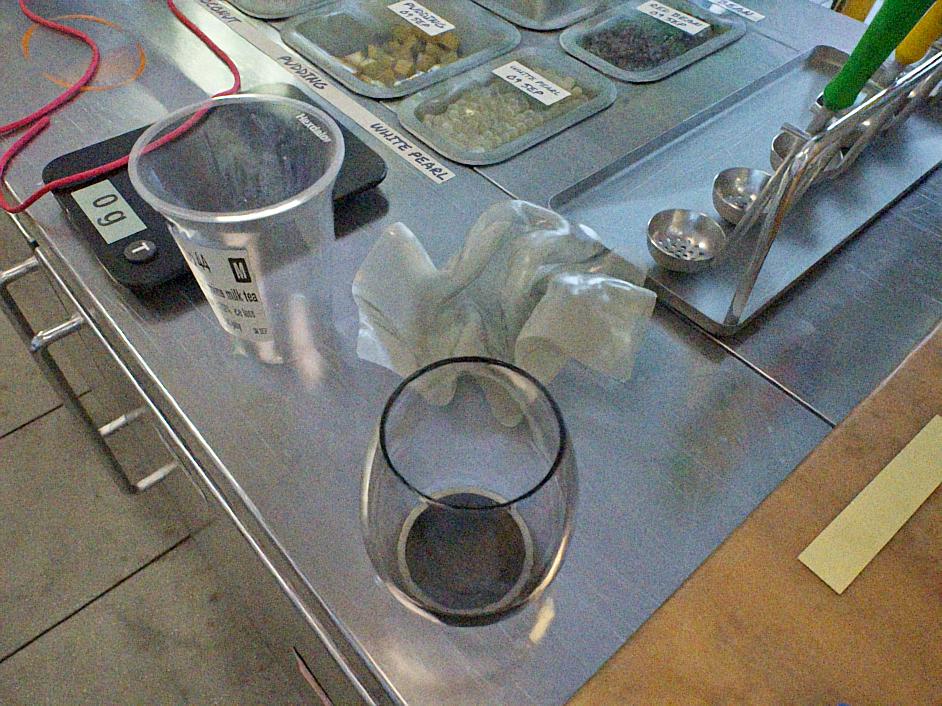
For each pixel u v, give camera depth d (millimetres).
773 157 513
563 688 304
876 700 257
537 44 649
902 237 495
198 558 1218
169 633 1139
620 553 343
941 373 354
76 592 1175
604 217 496
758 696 257
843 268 474
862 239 493
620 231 487
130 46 624
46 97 571
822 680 261
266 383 400
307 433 380
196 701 1078
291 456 371
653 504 360
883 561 291
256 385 399
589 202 506
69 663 1106
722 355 423
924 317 448
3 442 1350
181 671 1104
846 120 353
